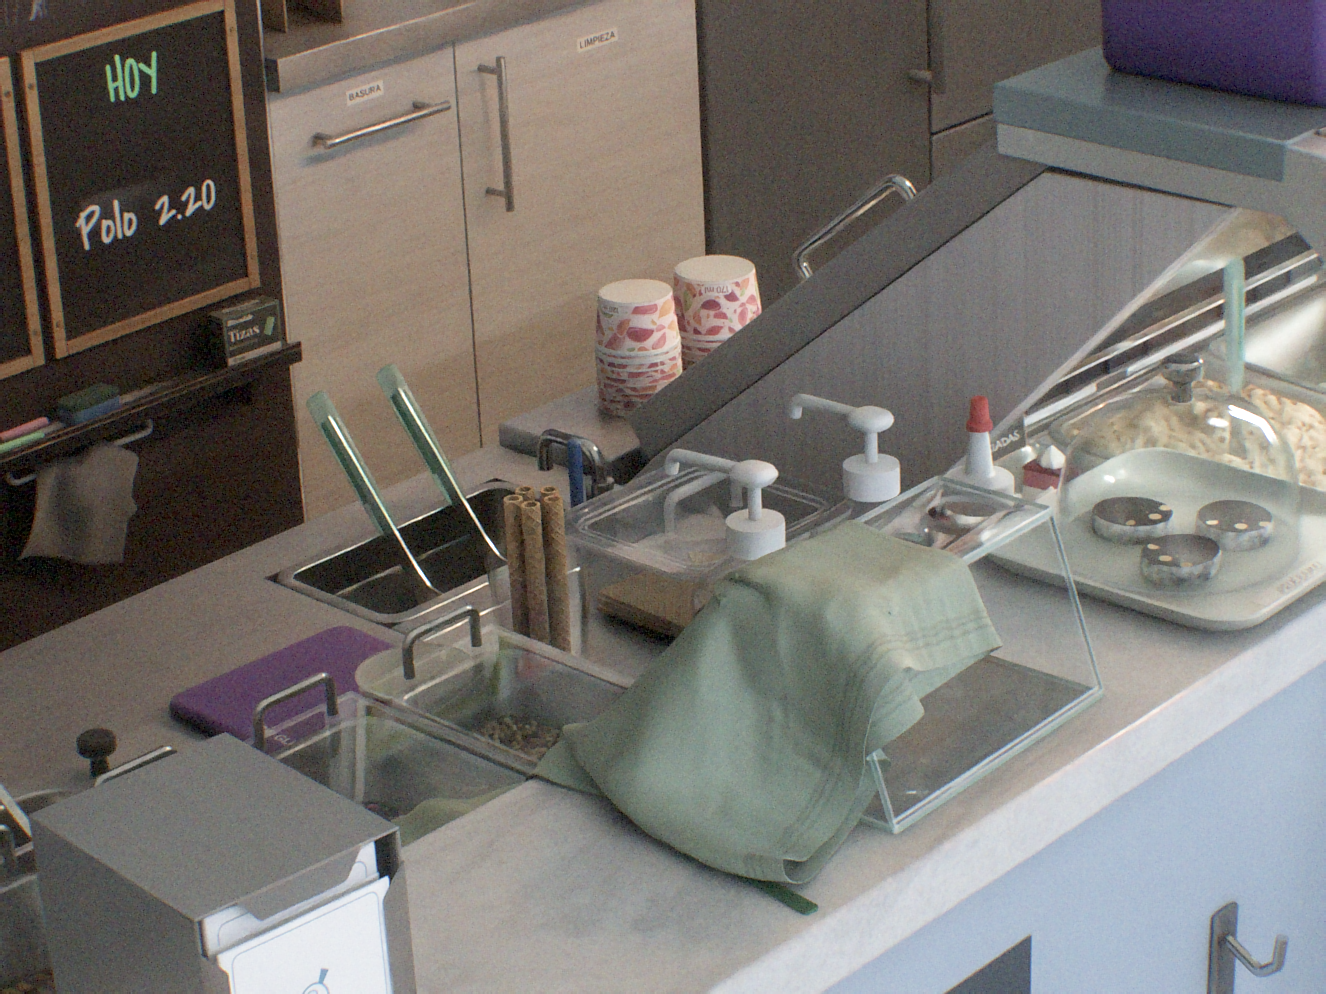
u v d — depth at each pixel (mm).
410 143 3752
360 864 1271
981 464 1959
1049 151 2007
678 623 2124
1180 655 1722
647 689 1590
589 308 4062
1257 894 1860
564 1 3853
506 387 3981
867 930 1500
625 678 1841
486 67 3795
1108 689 1688
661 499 2368
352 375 3774
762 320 2252
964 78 4548
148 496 3570
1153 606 1753
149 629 2191
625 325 2460
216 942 1227
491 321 3931
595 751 1597
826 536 1627
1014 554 1848
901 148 4476
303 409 3727
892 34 4398
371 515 2324
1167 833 1758
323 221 3678
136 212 3447
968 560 1608
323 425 2329
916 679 1569
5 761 2011
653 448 2378
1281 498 1900
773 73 4225
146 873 1243
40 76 3302
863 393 2199
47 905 1306
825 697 1543
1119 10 2010
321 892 1248
